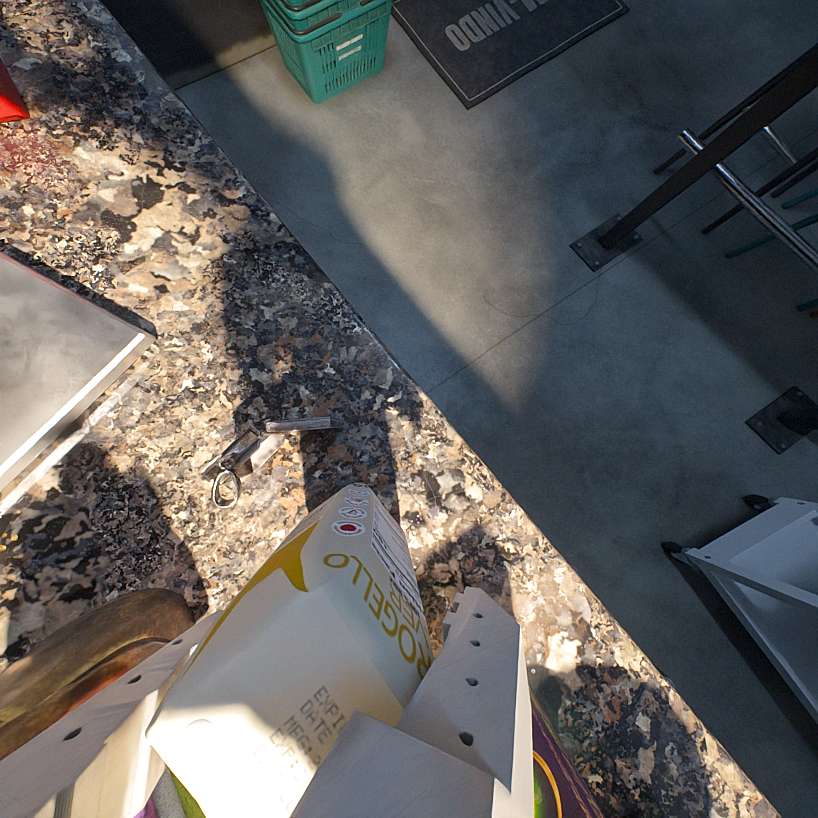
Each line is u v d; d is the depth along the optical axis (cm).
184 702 5.1
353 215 117.2
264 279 17.2
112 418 15.5
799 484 113.5
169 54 111.1
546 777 9.9
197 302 16.7
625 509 107.5
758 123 77.4
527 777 5.1
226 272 17.0
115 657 11.1
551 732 11.2
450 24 131.7
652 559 105.7
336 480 15.8
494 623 7.0
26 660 11.7
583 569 103.4
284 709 5.1
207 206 17.5
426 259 116.8
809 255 96.0
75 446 15.2
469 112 127.7
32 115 17.5
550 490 106.6
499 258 119.1
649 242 124.7
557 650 15.4
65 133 17.5
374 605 6.2
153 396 15.8
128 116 18.0
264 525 15.2
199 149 18.0
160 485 15.1
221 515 15.1
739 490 111.6
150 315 16.4
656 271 123.0
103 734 5.1
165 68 113.2
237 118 119.3
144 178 17.5
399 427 16.4
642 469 110.2
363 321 17.3
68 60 18.2
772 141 104.4
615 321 118.5
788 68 96.3
